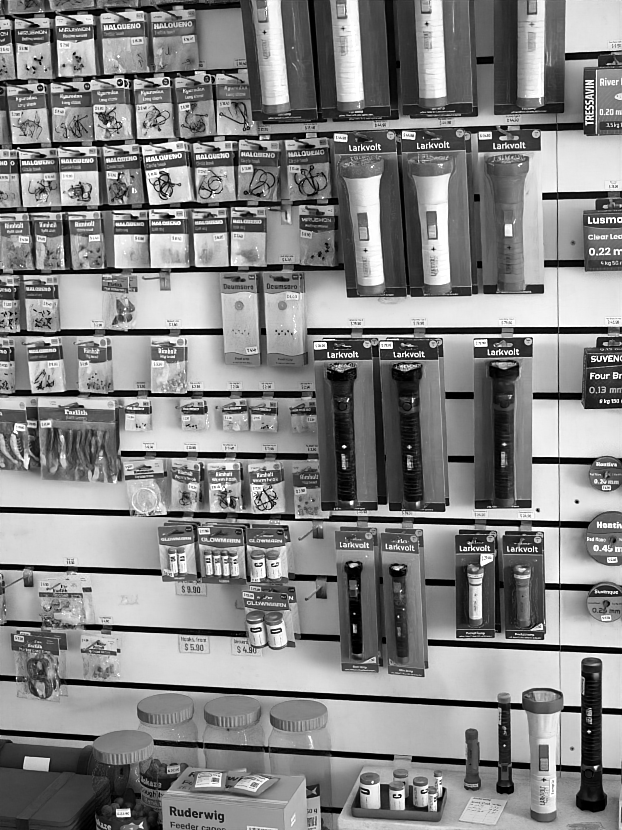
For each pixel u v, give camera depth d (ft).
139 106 8.307
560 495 8.277
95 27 8.346
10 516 9.096
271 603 8.515
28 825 8.295
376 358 8.221
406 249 8.137
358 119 8.120
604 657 8.391
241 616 8.862
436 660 8.628
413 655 8.439
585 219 7.707
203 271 8.522
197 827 8.111
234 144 8.290
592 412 8.149
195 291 8.550
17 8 8.400
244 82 8.124
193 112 8.252
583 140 7.890
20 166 8.537
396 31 8.011
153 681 9.079
